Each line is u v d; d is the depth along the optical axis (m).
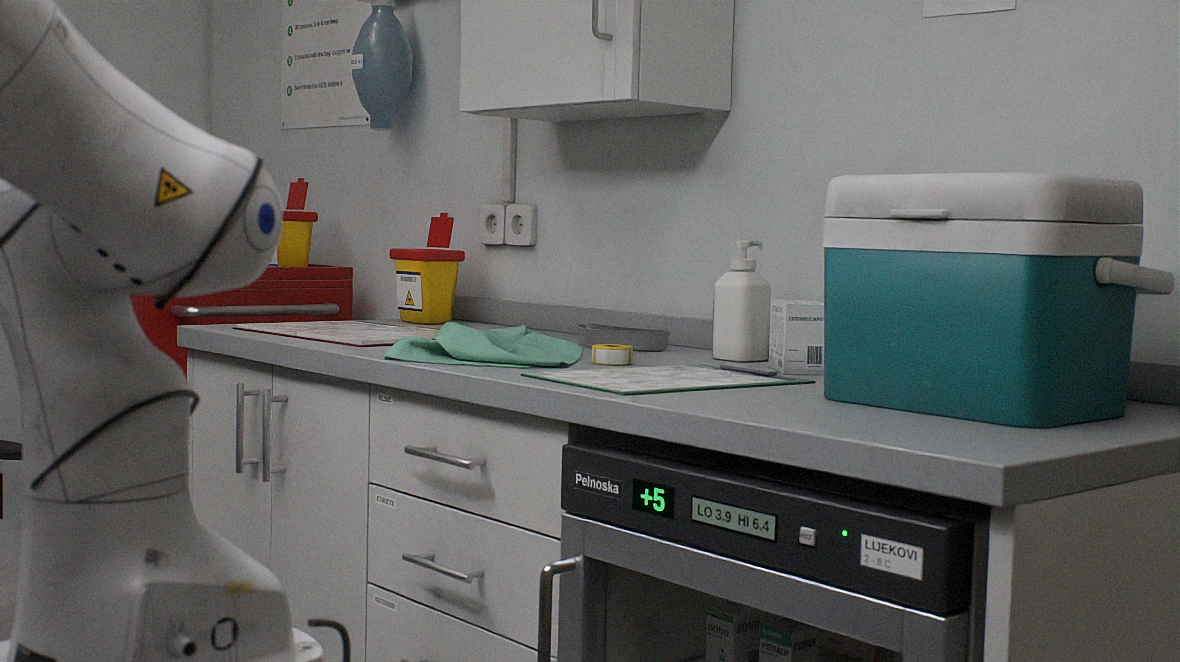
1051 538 1.252
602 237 2.511
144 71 3.586
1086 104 1.784
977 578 1.272
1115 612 1.343
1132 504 1.350
